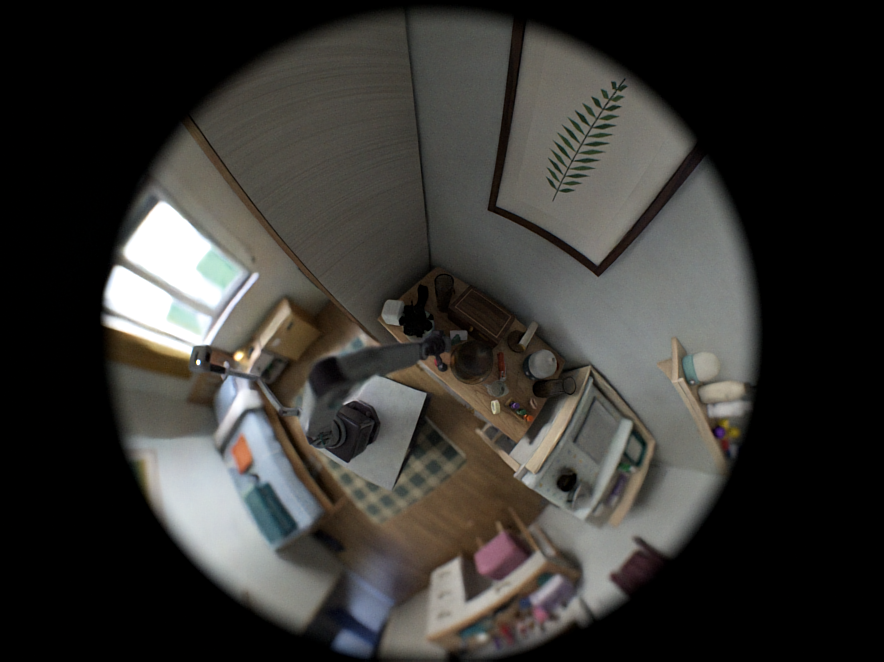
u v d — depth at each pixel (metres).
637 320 0.268
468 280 0.846
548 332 0.656
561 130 0.122
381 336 1.078
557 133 0.133
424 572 0.622
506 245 0.512
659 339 0.217
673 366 0.147
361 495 1.045
